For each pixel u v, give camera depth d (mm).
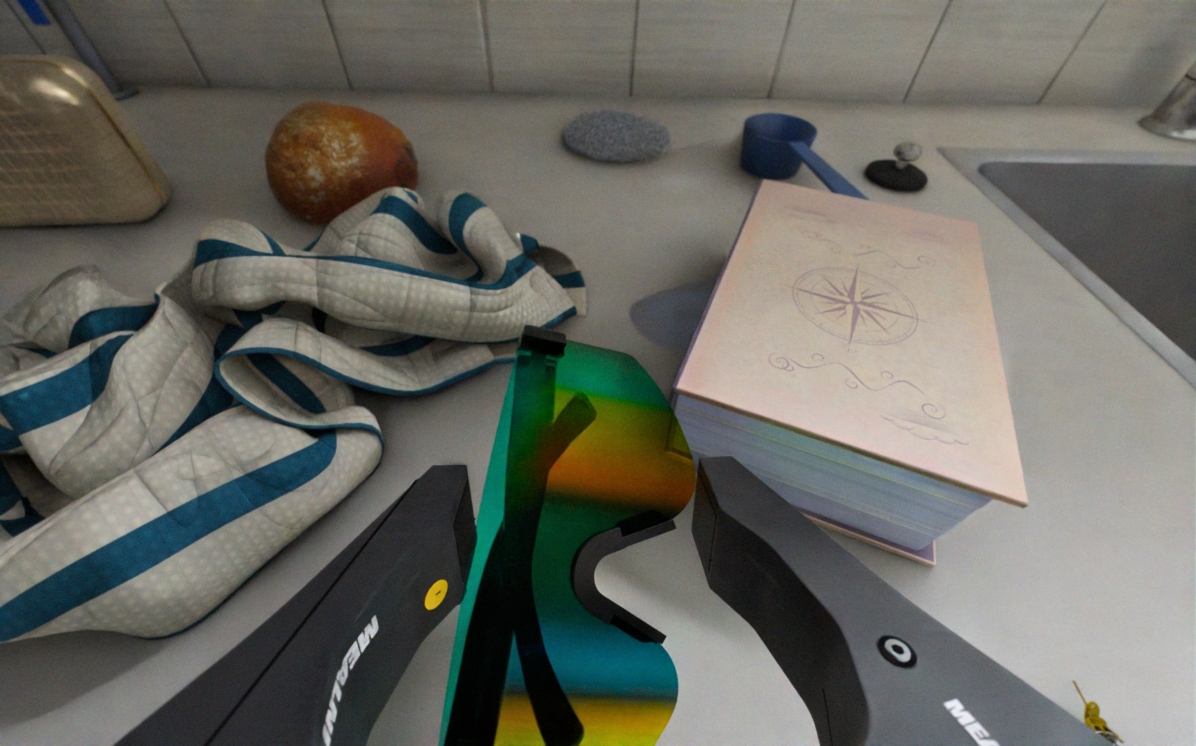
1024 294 307
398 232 247
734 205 372
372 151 326
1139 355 272
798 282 220
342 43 482
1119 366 266
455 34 477
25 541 138
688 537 196
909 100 525
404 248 248
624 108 497
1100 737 66
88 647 166
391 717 155
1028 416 241
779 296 213
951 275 226
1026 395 251
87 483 162
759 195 272
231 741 66
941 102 527
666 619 176
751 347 192
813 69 502
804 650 92
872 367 186
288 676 74
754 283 219
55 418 163
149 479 154
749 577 106
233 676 74
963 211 374
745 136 392
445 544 106
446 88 514
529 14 466
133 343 172
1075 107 527
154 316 184
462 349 248
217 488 164
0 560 136
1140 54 494
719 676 164
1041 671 167
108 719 153
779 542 99
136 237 327
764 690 162
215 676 74
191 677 161
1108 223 488
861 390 178
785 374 182
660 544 194
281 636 80
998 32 479
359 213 285
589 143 419
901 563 191
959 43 486
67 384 165
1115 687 165
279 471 171
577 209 363
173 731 67
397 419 232
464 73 503
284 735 67
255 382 197
